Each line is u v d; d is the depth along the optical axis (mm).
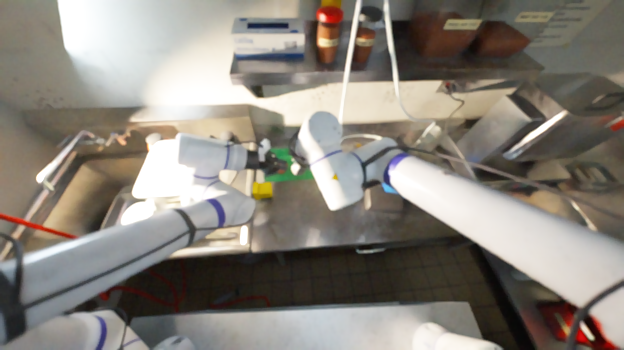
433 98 1052
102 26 667
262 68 597
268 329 785
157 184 785
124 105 921
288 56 634
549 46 868
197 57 776
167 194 762
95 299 1183
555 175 964
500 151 863
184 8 647
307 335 779
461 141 1008
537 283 1410
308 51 662
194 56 772
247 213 622
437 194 384
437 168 416
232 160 625
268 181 1004
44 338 407
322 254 1677
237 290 1462
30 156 929
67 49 713
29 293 241
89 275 289
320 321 805
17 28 651
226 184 636
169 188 777
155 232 379
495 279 1616
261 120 1071
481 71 645
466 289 1570
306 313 818
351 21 717
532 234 276
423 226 905
